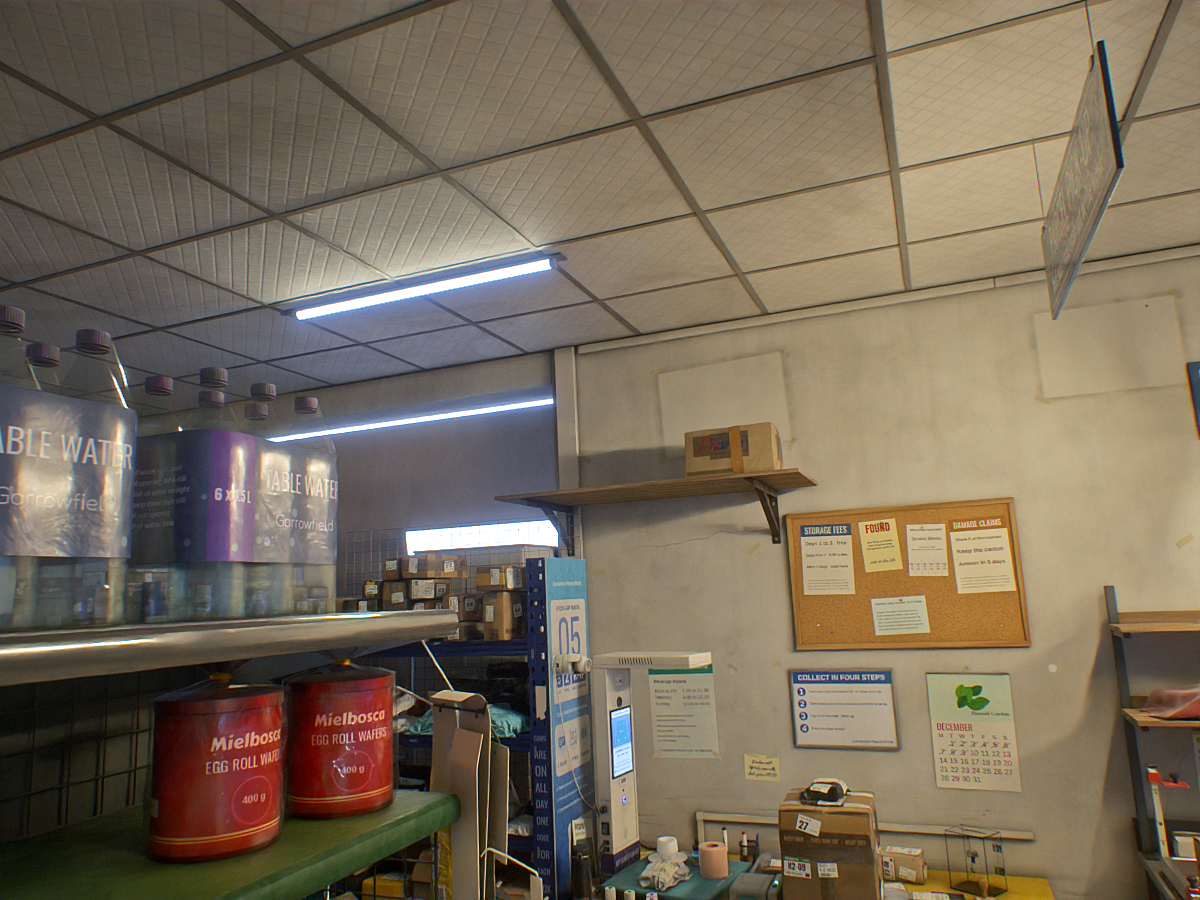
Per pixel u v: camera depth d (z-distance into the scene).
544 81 2.027
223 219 2.670
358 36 1.838
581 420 4.128
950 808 3.282
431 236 2.860
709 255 3.129
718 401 3.874
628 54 1.940
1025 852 3.166
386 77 1.985
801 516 3.640
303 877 0.869
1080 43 1.970
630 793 3.379
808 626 3.570
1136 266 3.298
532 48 1.903
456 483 4.679
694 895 2.937
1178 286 3.234
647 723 3.790
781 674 3.596
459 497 4.659
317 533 1.164
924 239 3.065
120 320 3.546
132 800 1.178
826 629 3.540
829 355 3.709
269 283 3.214
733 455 3.382
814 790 2.754
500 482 4.573
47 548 0.799
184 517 0.993
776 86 2.083
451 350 4.175
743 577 3.717
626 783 3.361
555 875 3.051
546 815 3.090
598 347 4.121
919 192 2.692
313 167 2.378
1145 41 1.973
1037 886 3.031
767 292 3.546
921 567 3.432
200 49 1.857
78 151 2.244
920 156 2.466
